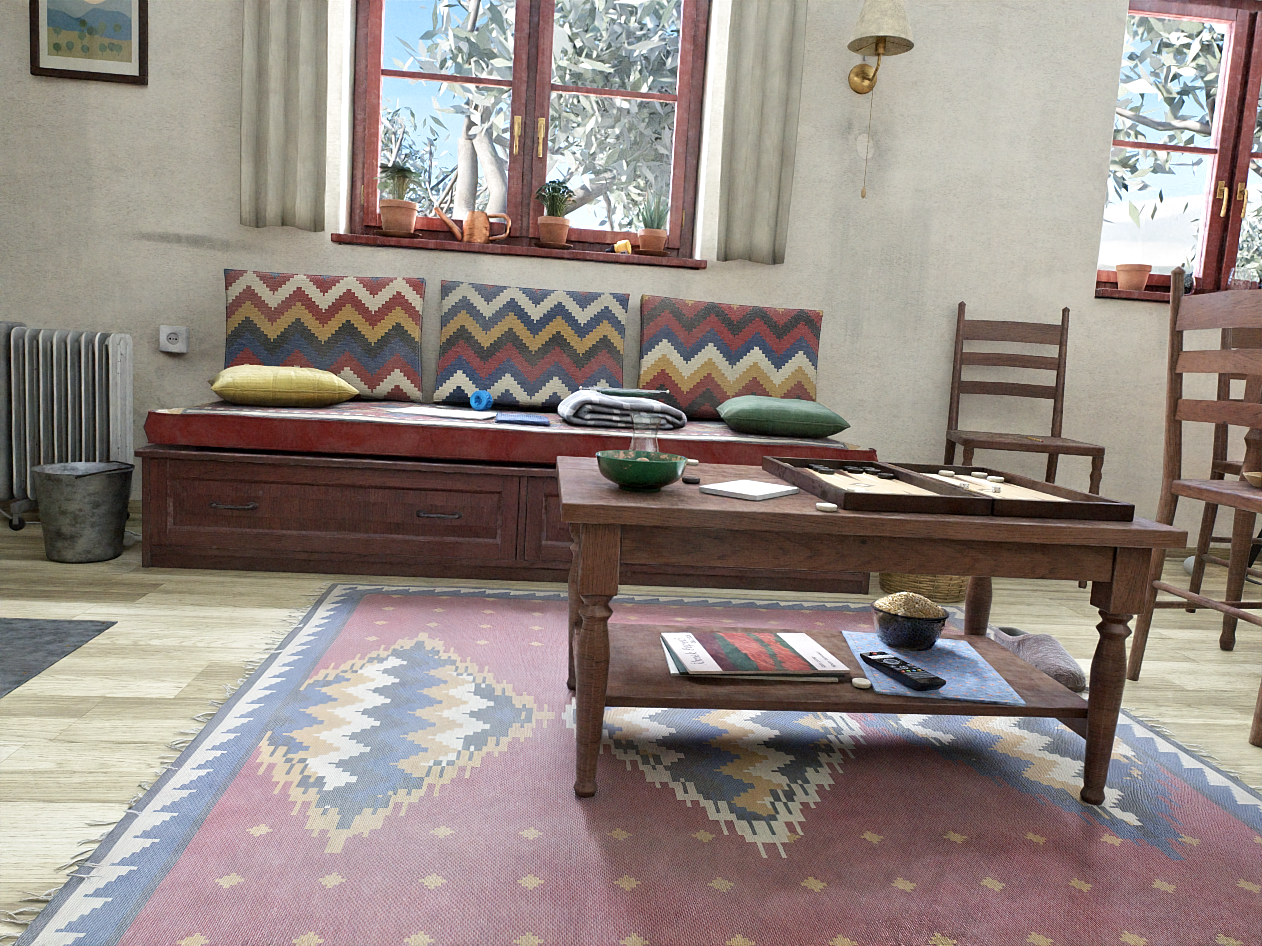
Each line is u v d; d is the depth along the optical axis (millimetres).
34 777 1346
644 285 3259
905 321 3362
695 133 3355
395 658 1926
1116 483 3514
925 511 1374
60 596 2226
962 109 3285
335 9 3057
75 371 2892
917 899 1167
